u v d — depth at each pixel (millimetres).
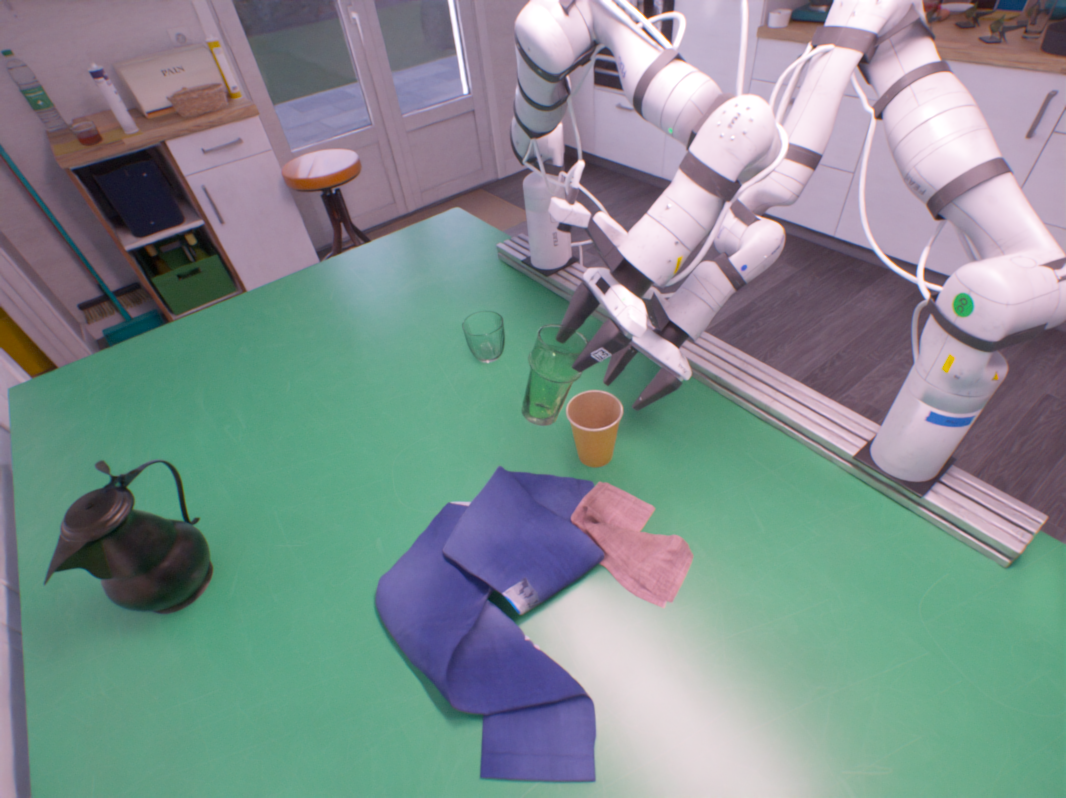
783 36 2323
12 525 1099
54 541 912
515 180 3684
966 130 623
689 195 590
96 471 1020
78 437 1093
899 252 2403
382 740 652
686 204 592
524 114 912
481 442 982
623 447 943
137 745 674
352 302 1360
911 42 711
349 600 786
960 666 652
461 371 1130
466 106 3325
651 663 687
